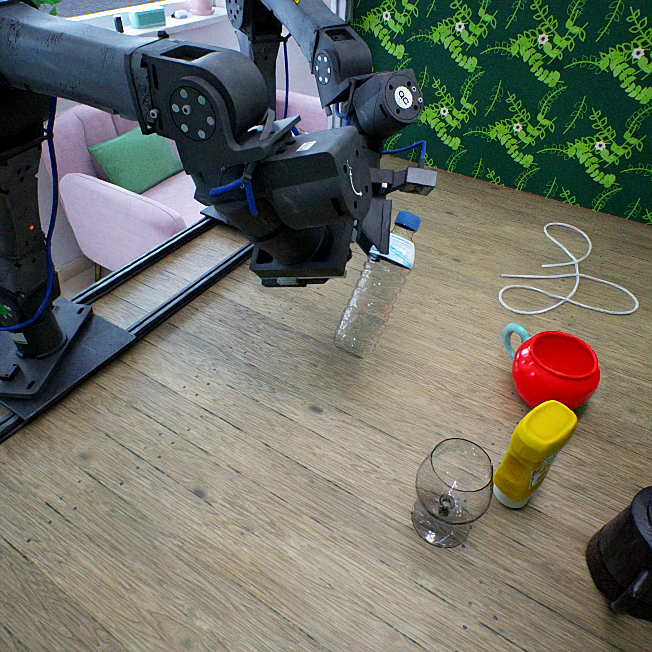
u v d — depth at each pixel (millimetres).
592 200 1127
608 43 952
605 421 688
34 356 702
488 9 1026
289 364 753
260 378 730
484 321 840
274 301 865
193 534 554
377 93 588
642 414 699
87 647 470
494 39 1051
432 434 664
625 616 503
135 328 779
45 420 664
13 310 612
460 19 1064
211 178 407
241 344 783
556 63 1016
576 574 533
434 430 669
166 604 500
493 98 1118
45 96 475
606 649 480
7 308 610
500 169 1199
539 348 723
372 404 699
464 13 1054
